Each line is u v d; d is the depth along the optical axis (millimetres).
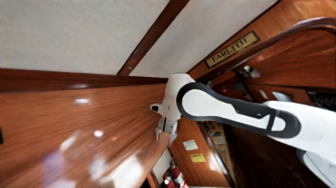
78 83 193
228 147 1058
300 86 767
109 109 261
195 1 211
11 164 135
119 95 287
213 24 345
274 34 511
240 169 975
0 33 101
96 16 135
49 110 164
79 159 206
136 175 380
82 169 213
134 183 372
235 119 190
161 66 397
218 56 628
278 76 954
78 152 204
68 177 192
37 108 152
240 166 1085
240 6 341
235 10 346
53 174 173
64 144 183
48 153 166
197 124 745
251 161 1648
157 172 693
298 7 465
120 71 260
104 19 143
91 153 227
